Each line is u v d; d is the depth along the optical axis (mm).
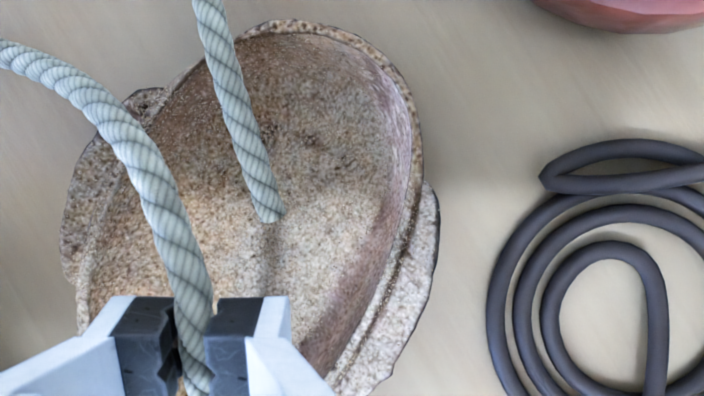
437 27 176
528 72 175
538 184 175
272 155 174
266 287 175
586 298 175
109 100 124
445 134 176
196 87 156
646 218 168
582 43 174
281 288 175
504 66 175
